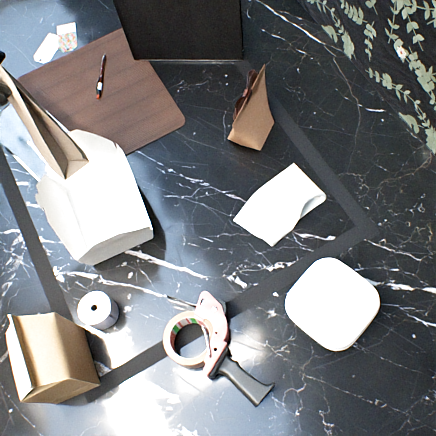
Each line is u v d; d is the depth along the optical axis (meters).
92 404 0.918
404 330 0.922
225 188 1.074
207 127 1.141
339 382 0.896
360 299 0.883
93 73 1.230
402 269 0.969
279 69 1.189
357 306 0.879
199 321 0.925
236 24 1.097
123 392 0.921
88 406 0.917
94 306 0.944
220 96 1.173
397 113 1.110
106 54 1.251
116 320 0.976
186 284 0.995
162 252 1.027
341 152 1.084
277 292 0.972
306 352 0.922
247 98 0.998
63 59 1.257
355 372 0.900
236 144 1.116
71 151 0.795
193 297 0.983
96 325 0.932
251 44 1.228
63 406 0.921
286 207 1.021
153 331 0.962
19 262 1.046
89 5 1.330
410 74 0.997
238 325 0.953
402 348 0.910
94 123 1.169
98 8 1.323
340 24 1.142
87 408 0.916
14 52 1.285
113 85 1.210
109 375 0.936
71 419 0.910
